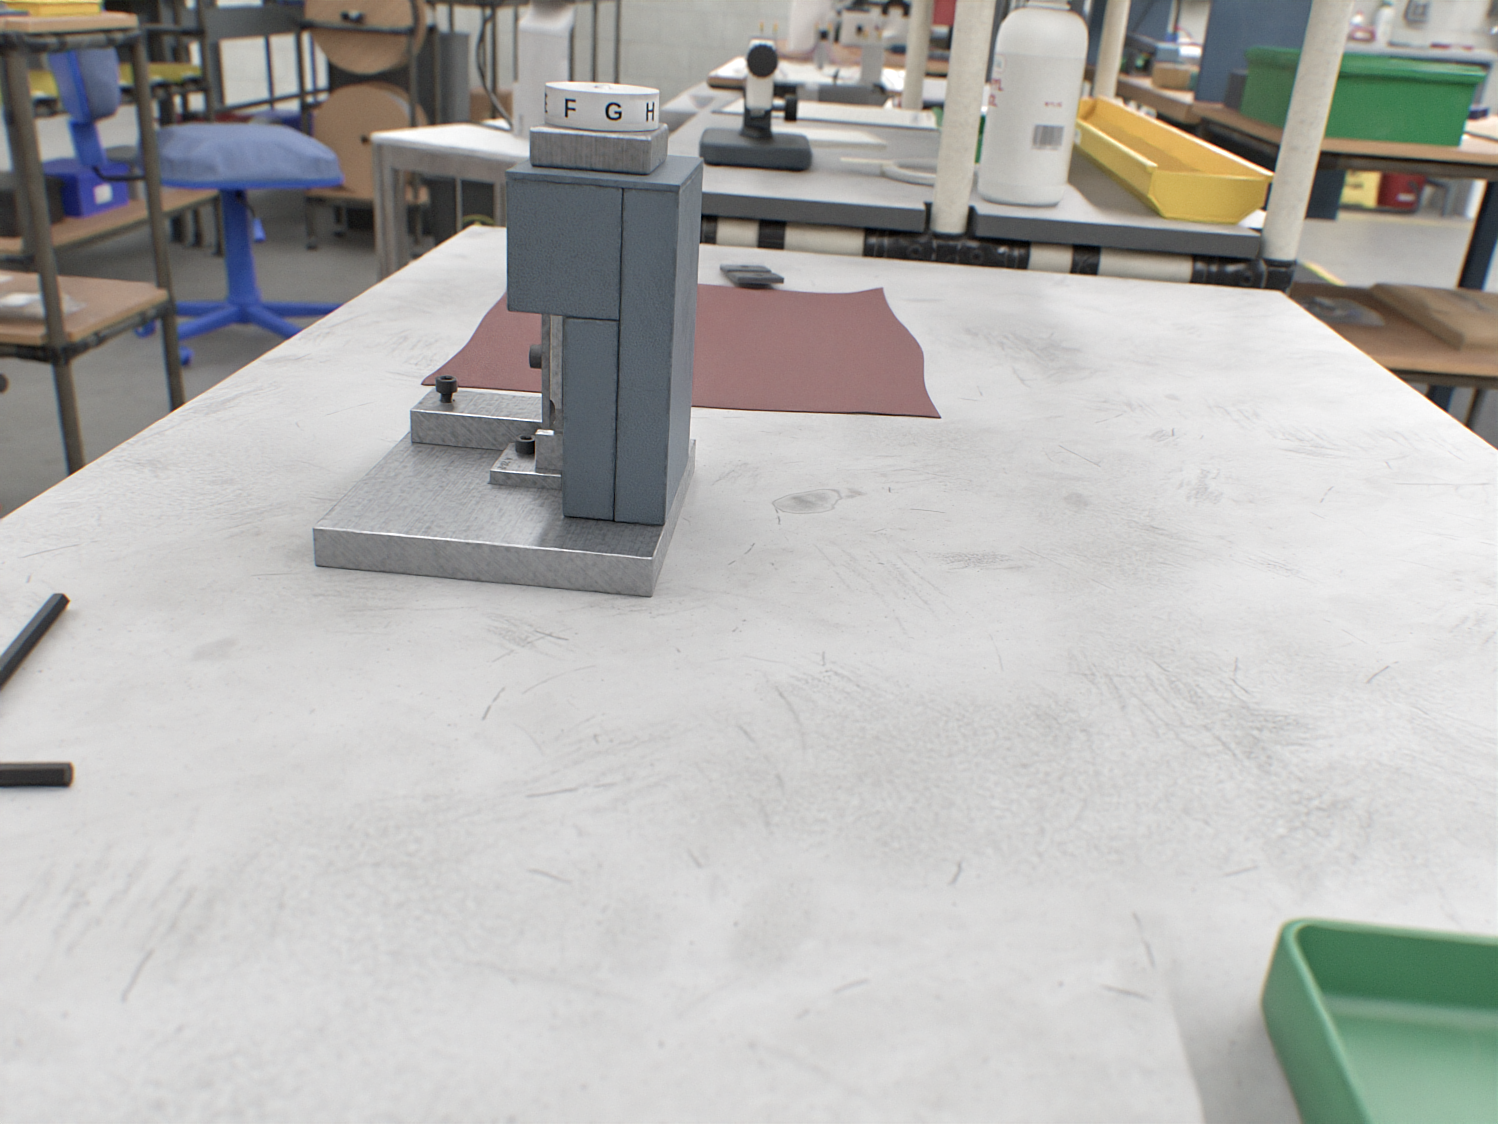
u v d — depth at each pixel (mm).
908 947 276
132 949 260
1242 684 395
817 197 1028
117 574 412
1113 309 866
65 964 255
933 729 359
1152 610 439
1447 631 439
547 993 257
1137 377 712
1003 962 274
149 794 308
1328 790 344
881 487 529
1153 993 268
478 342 684
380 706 350
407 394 599
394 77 5027
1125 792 336
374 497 447
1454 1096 244
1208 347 786
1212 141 2914
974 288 898
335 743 333
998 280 929
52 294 2140
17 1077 230
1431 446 631
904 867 301
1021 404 650
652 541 428
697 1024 252
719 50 8338
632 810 315
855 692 374
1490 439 3623
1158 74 3211
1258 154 3886
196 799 307
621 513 439
